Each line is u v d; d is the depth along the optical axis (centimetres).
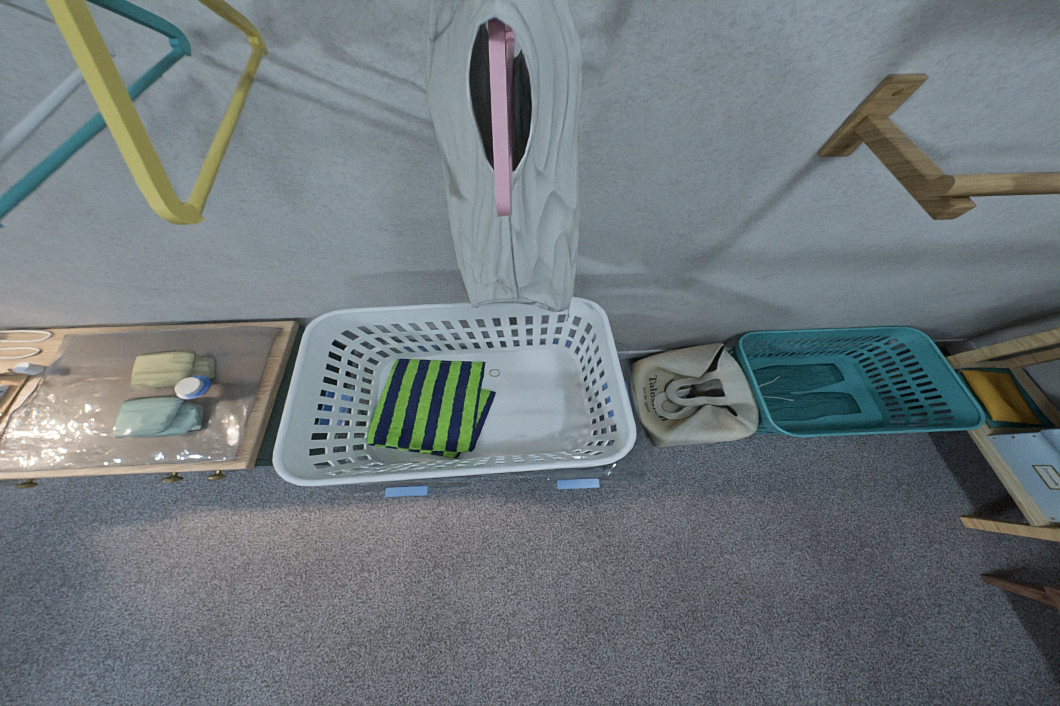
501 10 14.3
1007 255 74.1
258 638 94.9
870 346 125.8
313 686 90.1
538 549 105.1
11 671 91.6
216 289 74.0
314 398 53.4
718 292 85.4
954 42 34.3
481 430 67.0
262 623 96.4
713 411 112.8
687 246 66.0
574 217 32.9
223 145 22.3
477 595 99.5
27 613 97.5
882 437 121.7
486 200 25.1
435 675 91.2
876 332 116.3
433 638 94.9
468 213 29.5
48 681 90.6
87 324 87.9
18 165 43.2
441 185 49.1
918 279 83.2
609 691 89.7
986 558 104.0
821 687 90.0
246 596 99.4
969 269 79.4
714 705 88.4
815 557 104.1
